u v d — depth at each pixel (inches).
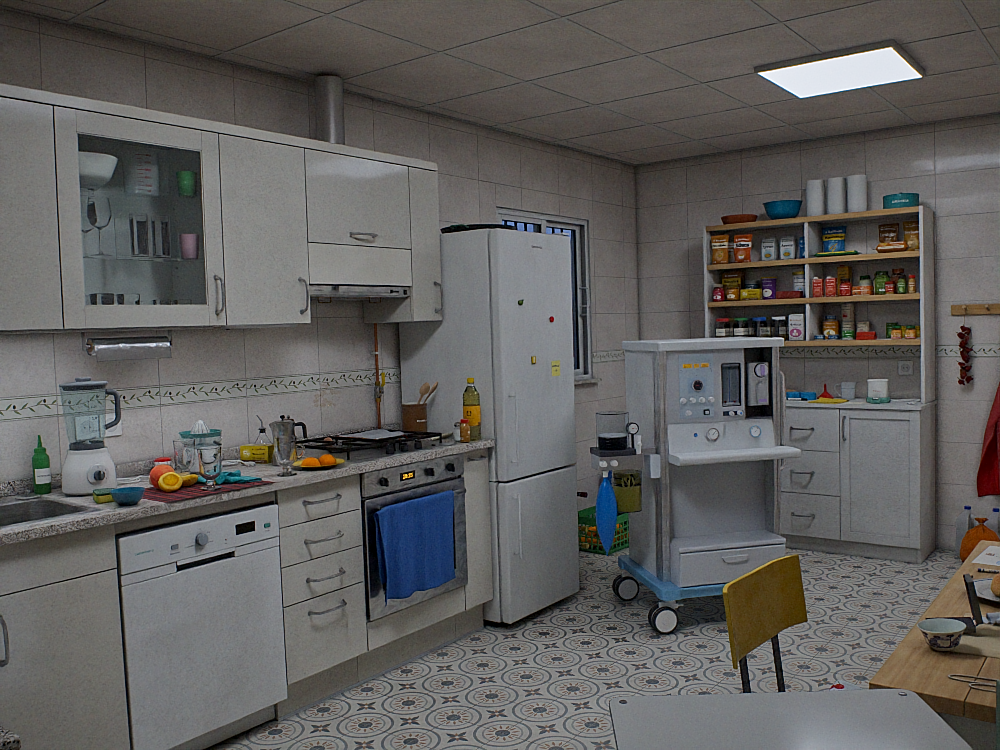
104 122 111.37
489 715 125.42
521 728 120.95
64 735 97.89
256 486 117.16
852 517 201.39
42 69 117.44
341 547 131.33
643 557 168.78
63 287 107.45
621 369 242.41
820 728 44.47
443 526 144.44
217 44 132.25
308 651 126.34
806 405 205.60
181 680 109.61
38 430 117.71
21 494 115.13
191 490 114.66
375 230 149.90
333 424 159.83
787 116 192.00
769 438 161.69
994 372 195.86
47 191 105.70
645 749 43.06
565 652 149.01
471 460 154.26
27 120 103.61
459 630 157.12
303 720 125.35
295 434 152.92
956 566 190.27
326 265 141.42
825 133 210.72
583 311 230.74
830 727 44.52
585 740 116.75
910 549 194.86
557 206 216.92
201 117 137.37
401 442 144.80
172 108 133.30
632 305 247.06
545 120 190.01
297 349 153.14
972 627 69.29
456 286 162.14
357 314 164.32
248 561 117.72
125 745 103.81
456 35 132.52
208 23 123.06
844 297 203.67
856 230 212.39
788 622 84.27
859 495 200.14
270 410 148.63
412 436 151.31
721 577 156.38
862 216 200.01
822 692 48.81
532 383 164.22
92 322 110.49
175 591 108.97
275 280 133.31
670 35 135.43
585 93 168.60
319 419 157.20
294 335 152.59
